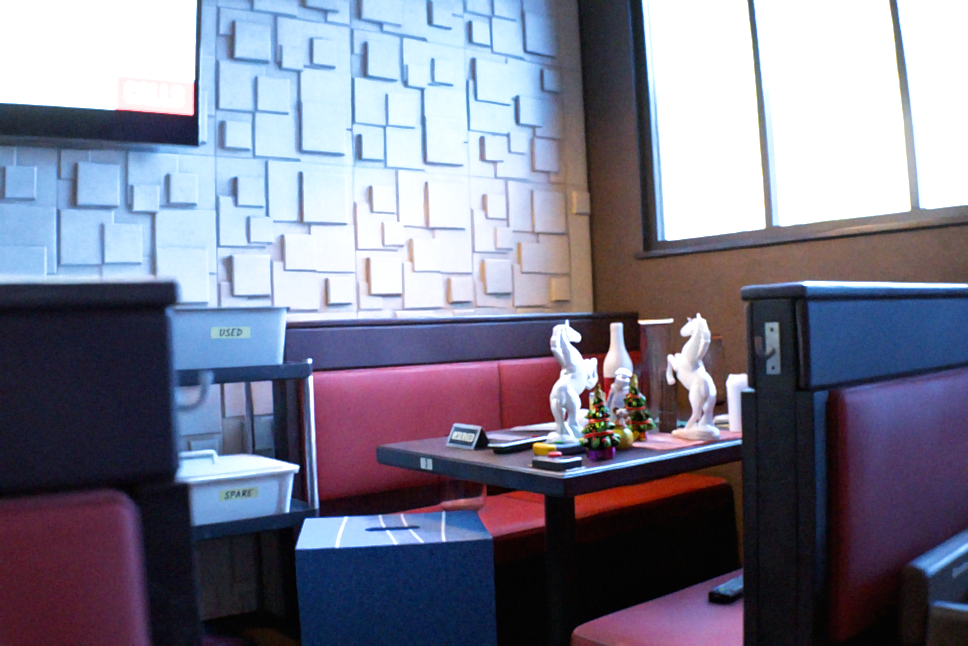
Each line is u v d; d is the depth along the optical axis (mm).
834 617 1228
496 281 3379
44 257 2379
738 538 3133
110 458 627
